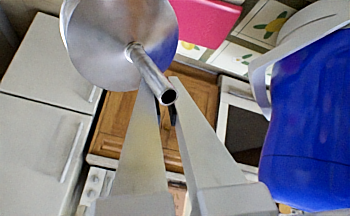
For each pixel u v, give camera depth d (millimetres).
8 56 1899
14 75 1346
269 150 268
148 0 135
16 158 1225
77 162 1311
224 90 1770
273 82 311
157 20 142
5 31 1742
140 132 94
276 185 243
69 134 1338
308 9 286
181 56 1771
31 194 1197
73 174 1286
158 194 71
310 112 242
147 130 96
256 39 380
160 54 155
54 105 1379
